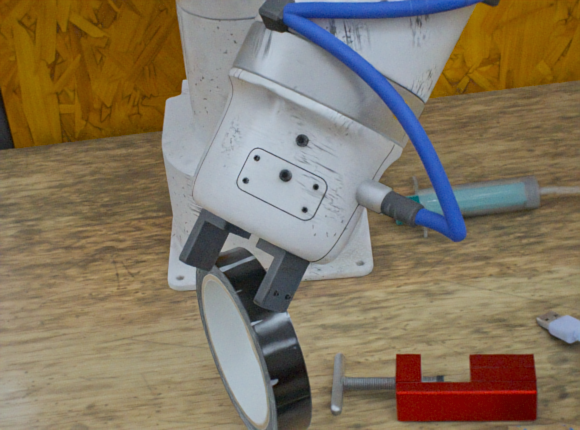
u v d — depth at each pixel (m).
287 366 0.643
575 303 0.777
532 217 0.853
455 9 0.493
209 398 0.737
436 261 0.823
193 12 0.746
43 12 0.926
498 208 0.864
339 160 0.501
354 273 0.814
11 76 0.953
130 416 0.731
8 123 0.984
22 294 0.833
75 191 0.927
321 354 0.760
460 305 0.785
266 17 0.496
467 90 0.994
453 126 0.954
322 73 0.491
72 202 0.916
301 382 0.648
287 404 0.650
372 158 0.505
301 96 0.492
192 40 0.761
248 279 0.654
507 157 0.914
